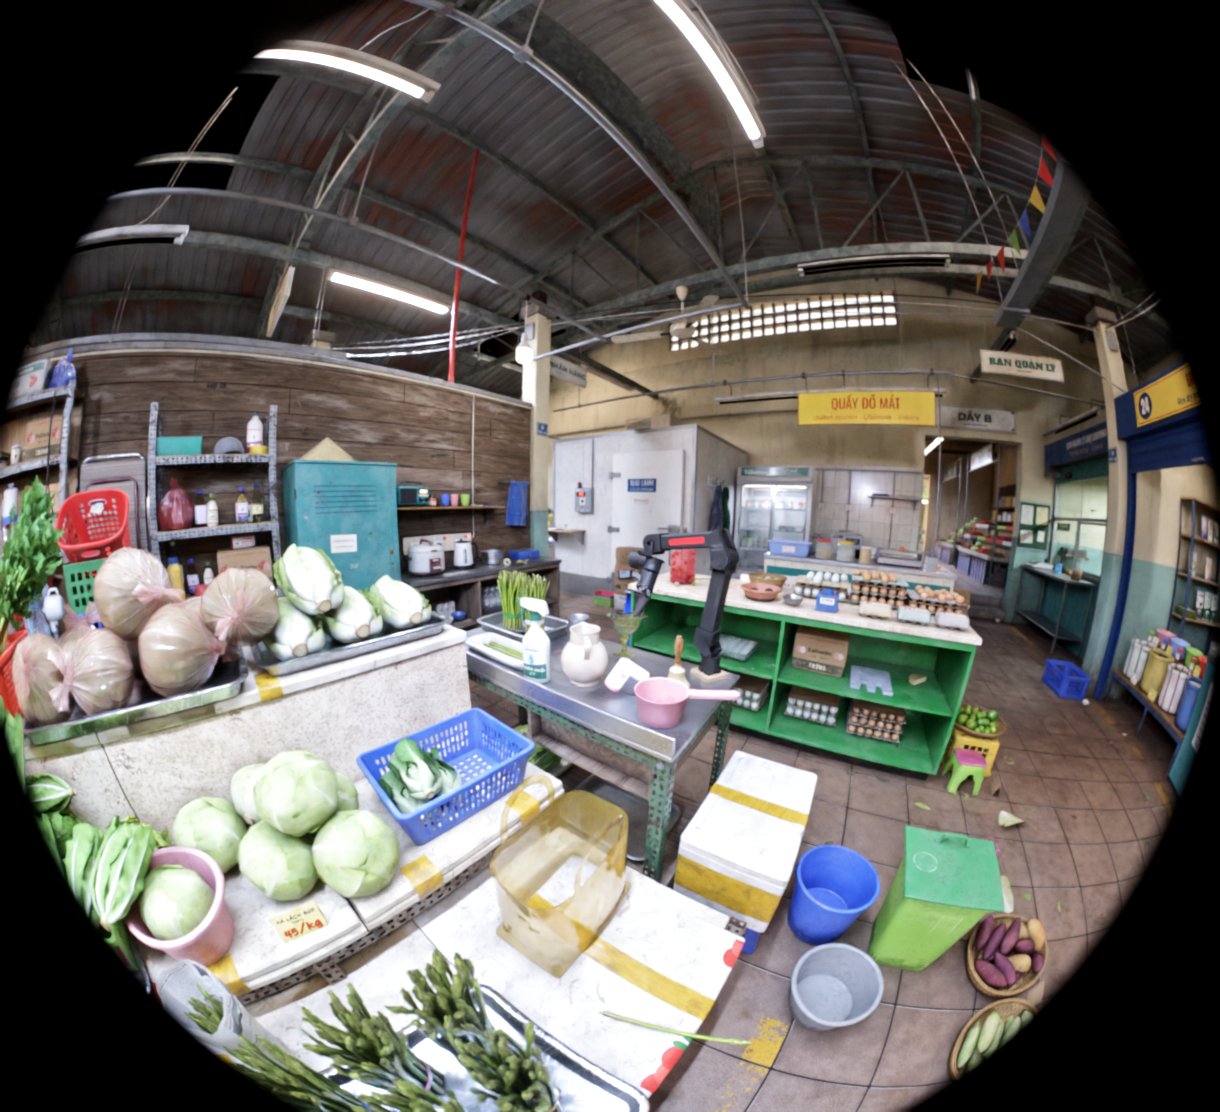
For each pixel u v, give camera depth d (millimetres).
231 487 1654
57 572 779
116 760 335
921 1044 315
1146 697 976
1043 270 708
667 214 3992
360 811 565
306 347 2112
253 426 1629
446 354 6246
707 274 2819
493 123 2289
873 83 1144
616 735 824
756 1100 337
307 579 763
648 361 6770
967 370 3758
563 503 5471
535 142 2640
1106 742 1137
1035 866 718
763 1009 619
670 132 3056
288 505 1817
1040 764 1271
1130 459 1275
